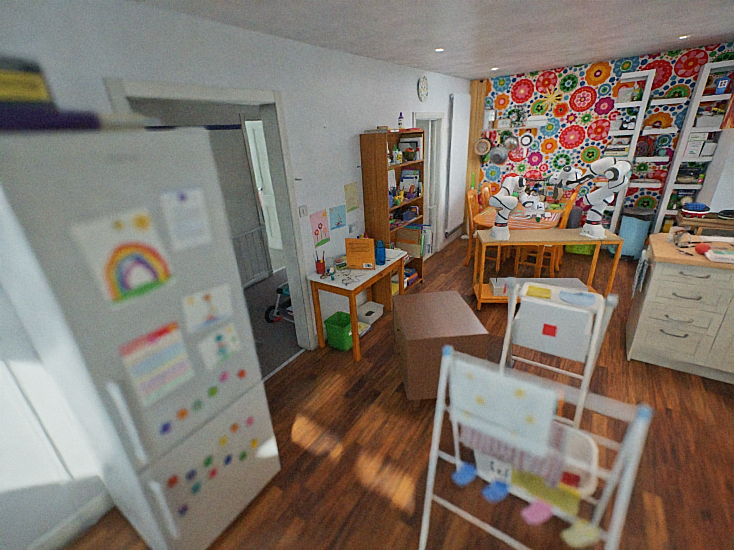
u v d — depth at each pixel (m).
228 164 3.940
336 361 2.907
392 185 3.708
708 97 3.756
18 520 1.573
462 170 5.324
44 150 0.918
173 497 1.419
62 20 1.403
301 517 1.758
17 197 0.892
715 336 2.359
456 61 3.522
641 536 1.613
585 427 2.166
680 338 2.475
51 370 1.428
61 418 1.627
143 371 1.224
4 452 1.488
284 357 3.002
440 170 4.795
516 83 4.876
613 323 3.210
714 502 1.739
